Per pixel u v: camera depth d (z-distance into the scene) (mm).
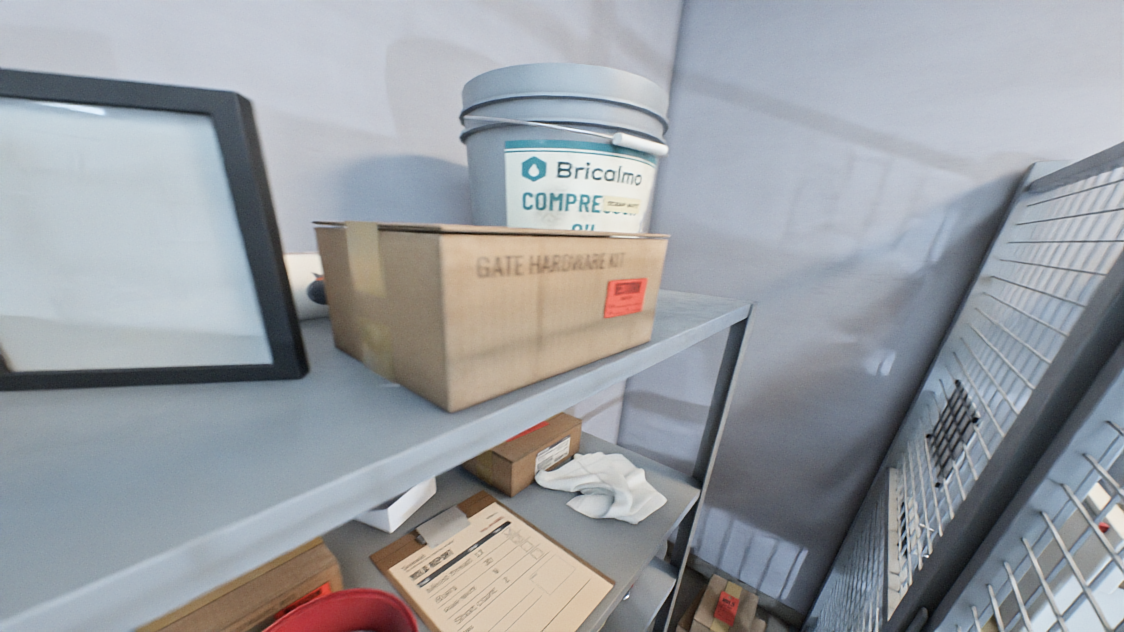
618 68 1059
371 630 484
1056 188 723
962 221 943
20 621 106
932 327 1028
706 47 1187
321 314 445
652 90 473
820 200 1109
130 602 123
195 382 256
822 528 1347
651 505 760
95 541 131
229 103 204
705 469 833
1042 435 428
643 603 861
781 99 1104
